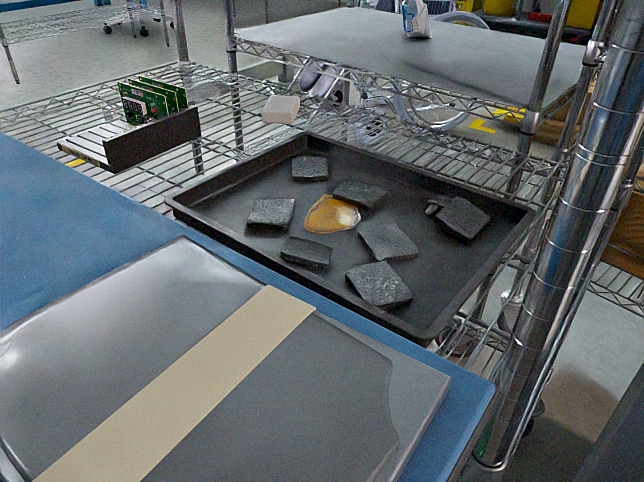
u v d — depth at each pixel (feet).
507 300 1.780
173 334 0.853
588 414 4.066
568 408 4.110
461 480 1.337
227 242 1.985
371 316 1.625
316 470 0.658
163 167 4.154
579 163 0.786
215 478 0.647
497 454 1.221
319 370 0.795
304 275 1.721
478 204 2.239
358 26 4.976
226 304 0.917
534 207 6.729
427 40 4.560
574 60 4.099
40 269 1.054
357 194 2.294
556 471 3.660
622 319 4.983
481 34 4.789
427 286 1.815
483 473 1.259
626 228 3.794
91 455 0.669
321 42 4.433
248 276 0.985
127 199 1.295
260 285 0.963
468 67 3.882
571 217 0.828
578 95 3.398
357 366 0.803
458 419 0.773
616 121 0.722
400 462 0.672
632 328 4.882
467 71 3.795
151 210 1.253
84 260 1.082
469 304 5.124
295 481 0.646
